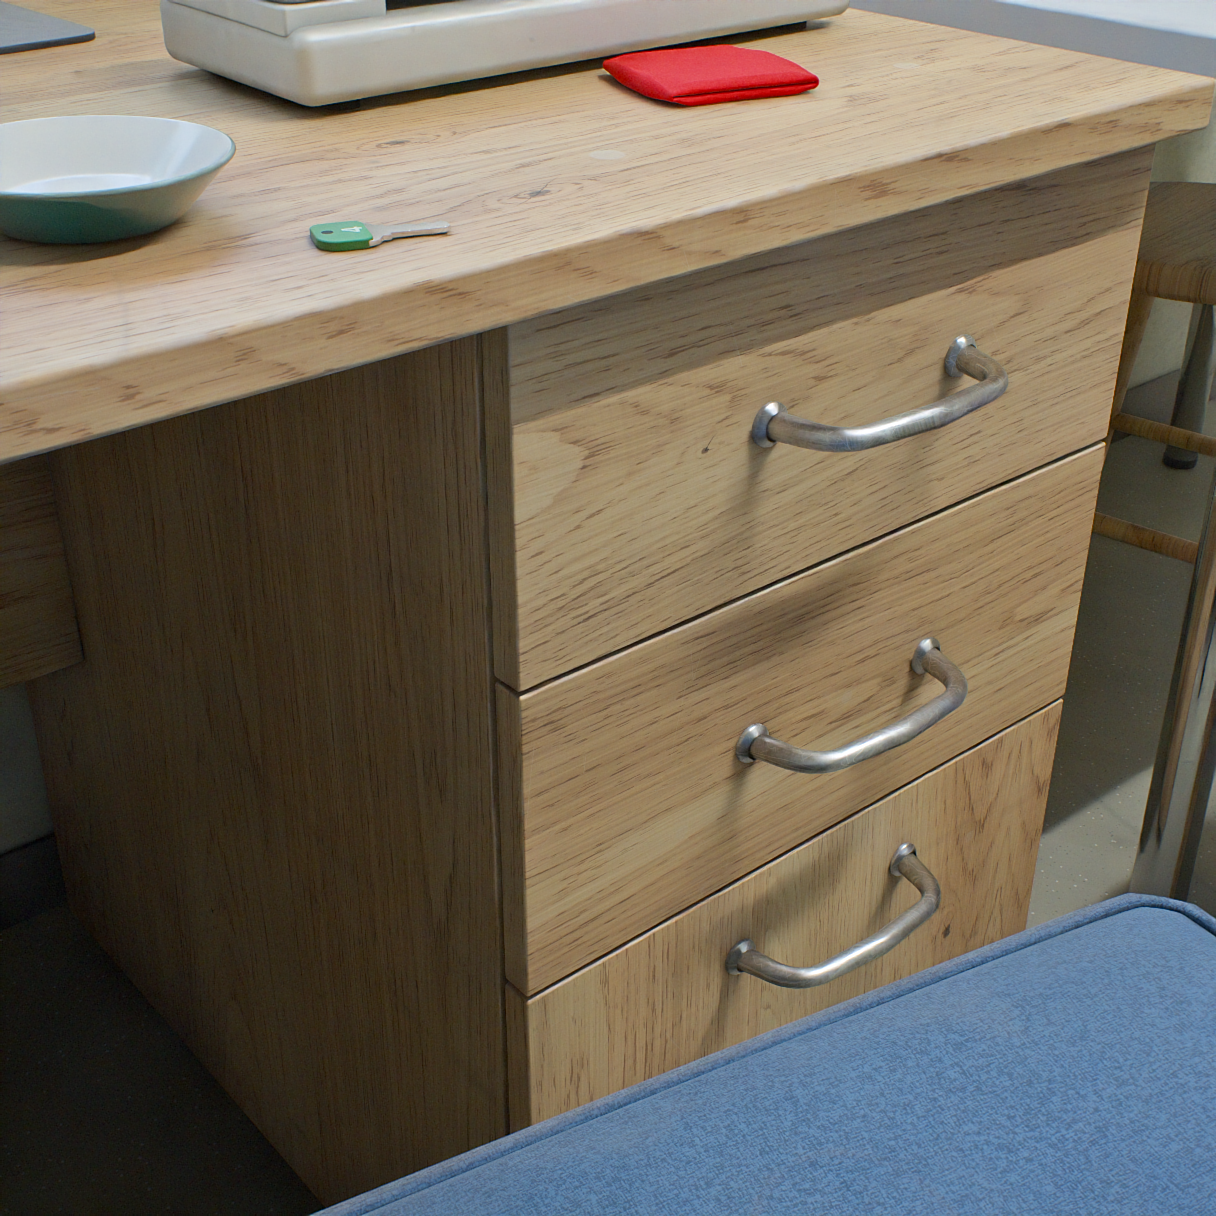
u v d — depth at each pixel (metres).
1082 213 0.824
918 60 0.855
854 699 0.860
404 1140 0.948
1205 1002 0.649
